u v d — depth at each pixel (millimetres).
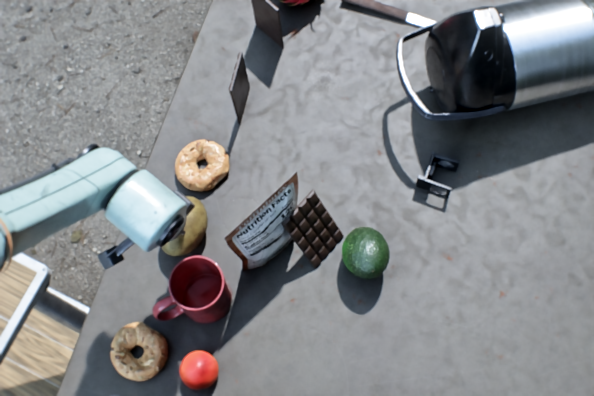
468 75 1194
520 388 1202
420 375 1218
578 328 1227
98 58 2544
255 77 1411
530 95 1244
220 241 1311
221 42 1439
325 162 1348
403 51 1412
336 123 1371
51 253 2327
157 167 1362
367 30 1430
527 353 1219
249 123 1381
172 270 1197
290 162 1351
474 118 1360
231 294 1261
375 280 1273
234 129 1378
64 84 2519
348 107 1380
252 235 1164
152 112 2465
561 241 1277
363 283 1273
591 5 1230
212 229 1318
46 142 2452
